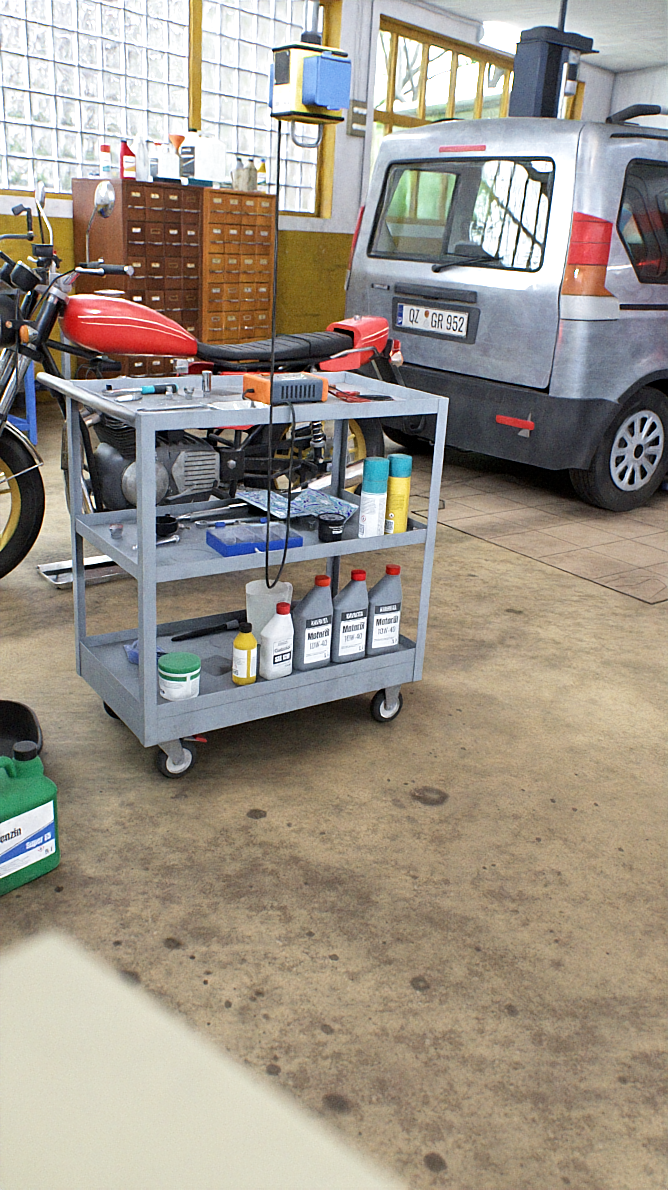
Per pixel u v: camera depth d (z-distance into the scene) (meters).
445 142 4.809
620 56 11.037
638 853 2.198
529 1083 1.584
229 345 3.750
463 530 4.518
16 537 3.441
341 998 1.733
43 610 3.332
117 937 1.847
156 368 6.959
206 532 2.375
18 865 1.947
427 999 1.743
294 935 1.879
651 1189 1.421
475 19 9.574
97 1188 0.260
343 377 2.750
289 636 2.454
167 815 2.232
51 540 4.044
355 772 2.454
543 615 3.555
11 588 3.508
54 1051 0.301
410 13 8.904
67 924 1.873
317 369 3.863
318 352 3.770
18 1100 0.284
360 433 4.120
